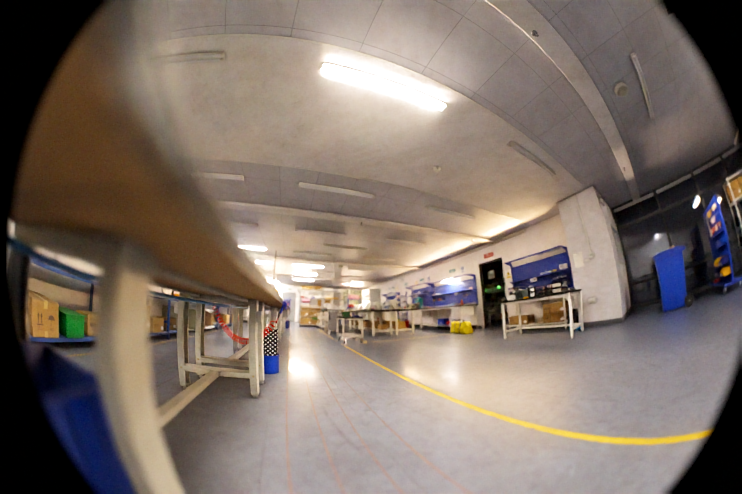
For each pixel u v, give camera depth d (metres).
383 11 1.023
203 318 1.565
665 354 0.618
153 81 0.052
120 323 0.154
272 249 6.736
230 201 3.604
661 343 0.811
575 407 0.740
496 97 1.764
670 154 1.384
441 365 2.389
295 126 2.172
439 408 1.210
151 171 0.087
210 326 4.386
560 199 3.692
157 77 0.054
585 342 1.981
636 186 2.557
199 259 0.304
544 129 2.053
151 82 0.051
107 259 0.153
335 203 4.038
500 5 0.798
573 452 0.414
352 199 3.921
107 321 0.135
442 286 8.484
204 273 0.435
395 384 1.799
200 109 1.595
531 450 0.551
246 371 1.302
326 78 1.623
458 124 2.208
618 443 0.294
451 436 0.840
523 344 2.873
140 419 0.132
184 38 0.767
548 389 1.108
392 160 2.891
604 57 0.832
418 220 4.893
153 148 0.077
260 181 3.141
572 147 2.226
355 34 1.216
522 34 1.020
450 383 1.701
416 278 10.449
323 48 1.314
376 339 5.371
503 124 2.116
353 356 3.162
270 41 1.143
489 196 3.800
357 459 0.689
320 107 1.957
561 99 1.556
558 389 1.050
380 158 2.845
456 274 7.857
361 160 2.874
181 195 0.127
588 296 3.021
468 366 2.195
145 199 0.111
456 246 6.892
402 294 11.590
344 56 1.416
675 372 0.362
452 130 2.310
